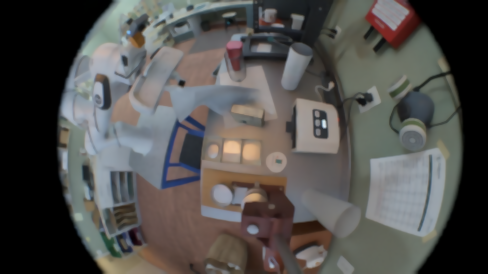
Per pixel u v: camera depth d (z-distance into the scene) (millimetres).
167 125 466
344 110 403
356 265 152
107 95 84
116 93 115
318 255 270
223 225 1139
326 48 495
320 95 466
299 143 343
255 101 452
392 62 128
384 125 221
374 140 269
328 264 299
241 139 407
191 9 1017
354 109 372
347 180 361
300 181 402
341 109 423
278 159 412
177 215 1130
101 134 139
